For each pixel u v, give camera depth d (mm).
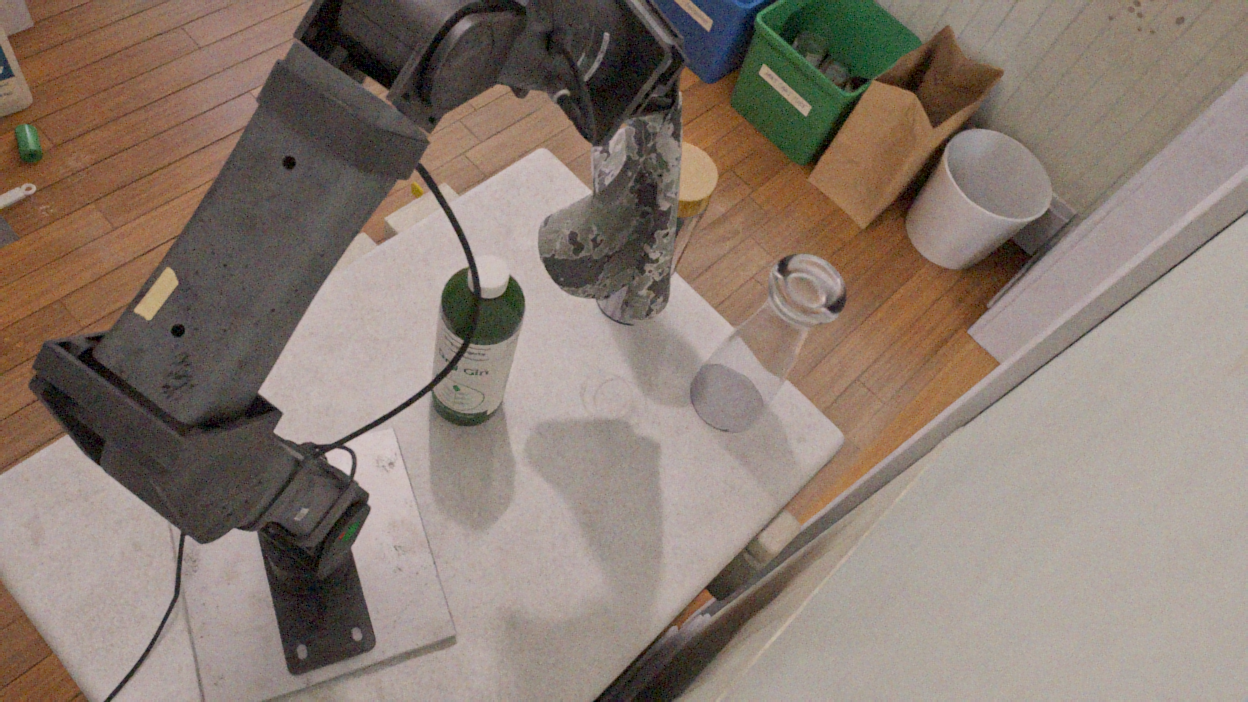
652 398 1013
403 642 830
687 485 972
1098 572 305
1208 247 636
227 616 811
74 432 456
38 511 830
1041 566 359
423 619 843
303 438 912
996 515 492
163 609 814
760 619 962
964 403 906
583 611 888
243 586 825
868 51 2403
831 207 2349
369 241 1051
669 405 1013
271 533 775
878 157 2221
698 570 931
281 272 417
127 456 433
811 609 751
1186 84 1942
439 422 949
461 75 429
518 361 1001
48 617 792
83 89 2058
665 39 539
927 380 2155
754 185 2331
